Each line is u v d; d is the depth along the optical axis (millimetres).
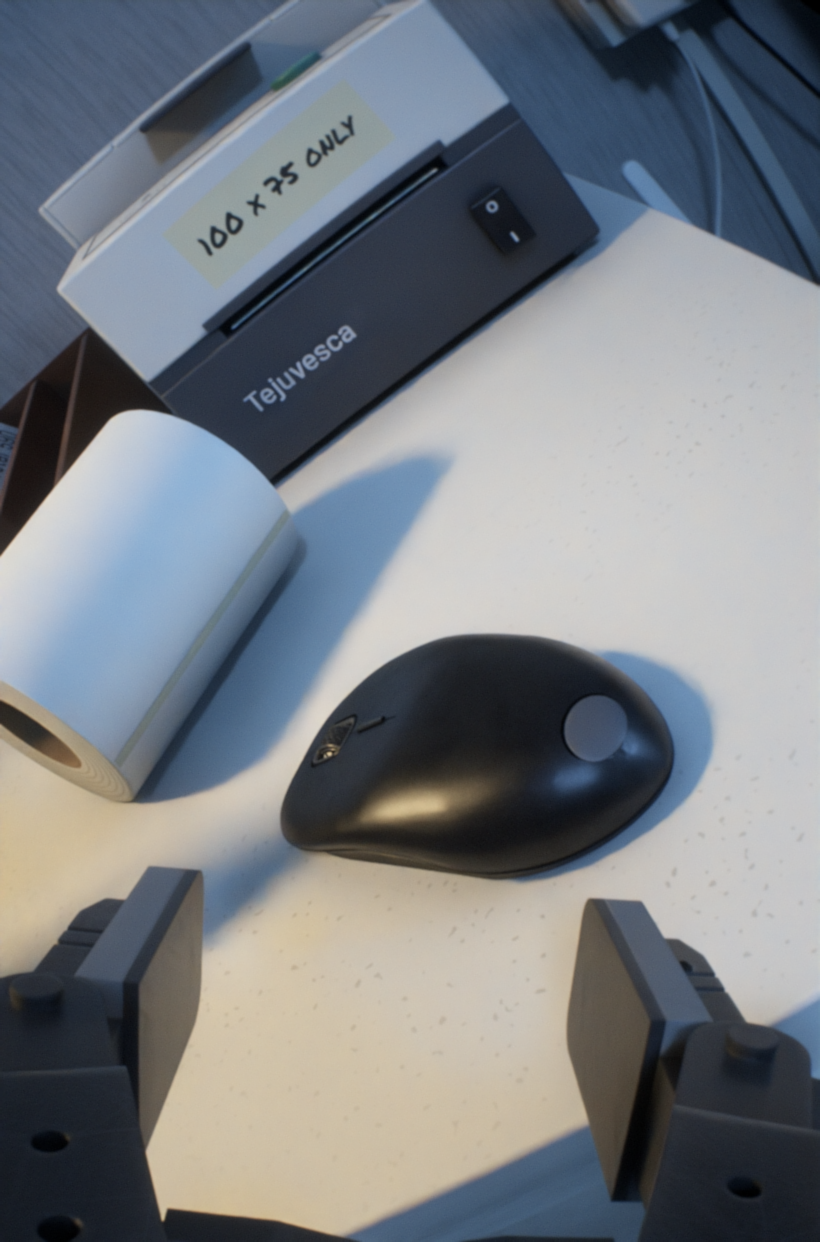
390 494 354
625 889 189
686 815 189
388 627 302
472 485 320
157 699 310
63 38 516
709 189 589
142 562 304
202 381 395
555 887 201
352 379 399
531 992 189
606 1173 103
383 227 362
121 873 317
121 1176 60
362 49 319
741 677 199
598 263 362
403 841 212
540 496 290
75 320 628
